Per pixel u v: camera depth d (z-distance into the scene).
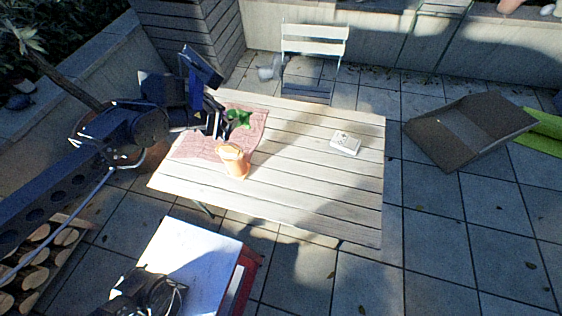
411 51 2.030
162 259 0.643
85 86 1.521
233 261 0.633
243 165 0.748
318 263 1.293
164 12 1.650
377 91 2.039
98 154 0.289
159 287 0.465
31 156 1.317
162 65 2.155
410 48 2.010
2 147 1.167
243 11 2.138
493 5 1.729
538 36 1.682
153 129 0.351
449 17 1.677
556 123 1.591
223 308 0.930
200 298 0.588
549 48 1.728
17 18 1.453
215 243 0.661
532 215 1.396
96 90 1.598
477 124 1.778
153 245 0.665
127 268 1.316
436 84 2.054
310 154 0.856
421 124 1.596
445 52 1.828
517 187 1.499
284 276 1.263
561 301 1.158
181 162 0.866
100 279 1.290
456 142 1.403
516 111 1.514
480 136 1.725
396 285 1.222
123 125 0.314
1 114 1.275
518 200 1.451
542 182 1.510
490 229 1.362
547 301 1.161
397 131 1.787
